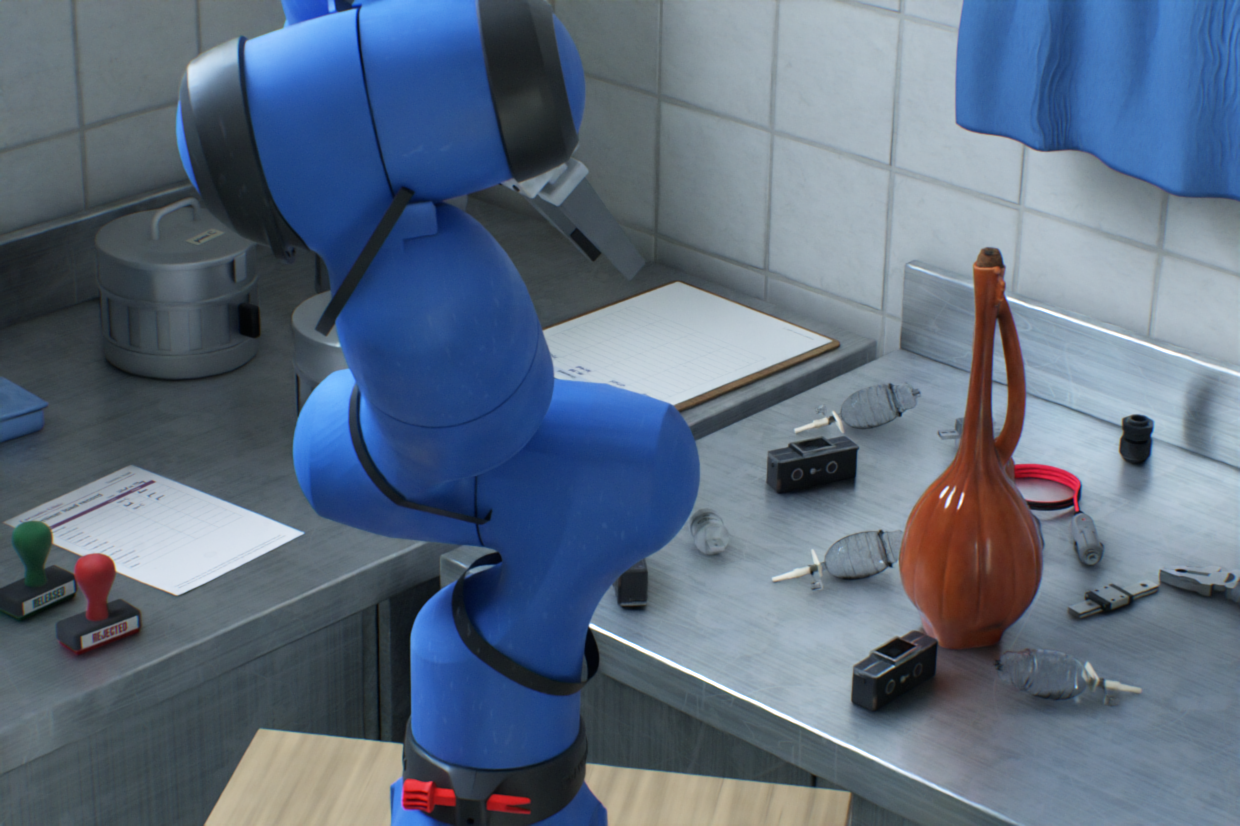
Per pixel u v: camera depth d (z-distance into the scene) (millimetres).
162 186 2959
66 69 2832
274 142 1518
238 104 1516
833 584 2391
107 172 2909
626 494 1764
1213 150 2437
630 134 3042
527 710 1842
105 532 2447
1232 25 2392
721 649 2287
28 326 2850
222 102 1519
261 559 2410
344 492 1790
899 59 2768
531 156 1537
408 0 1550
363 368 1589
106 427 2640
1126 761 2146
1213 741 2174
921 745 2160
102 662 2248
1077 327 2687
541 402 1678
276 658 2393
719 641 2299
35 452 2589
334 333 2536
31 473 2550
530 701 1840
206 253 2705
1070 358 2703
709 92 2947
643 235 3073
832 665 2268
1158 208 2613
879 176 2826
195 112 1523
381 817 2060
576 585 1800
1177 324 2636
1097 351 2679
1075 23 2501
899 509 2521
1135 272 2651
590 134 3082
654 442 1768
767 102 2897
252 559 2410
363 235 1552
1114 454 2632
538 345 1643
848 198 2861
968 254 2778
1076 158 2658
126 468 2562
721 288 2978
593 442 1765
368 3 1567
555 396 1787
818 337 2853
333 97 1512
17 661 2247
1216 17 2395
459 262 1547
